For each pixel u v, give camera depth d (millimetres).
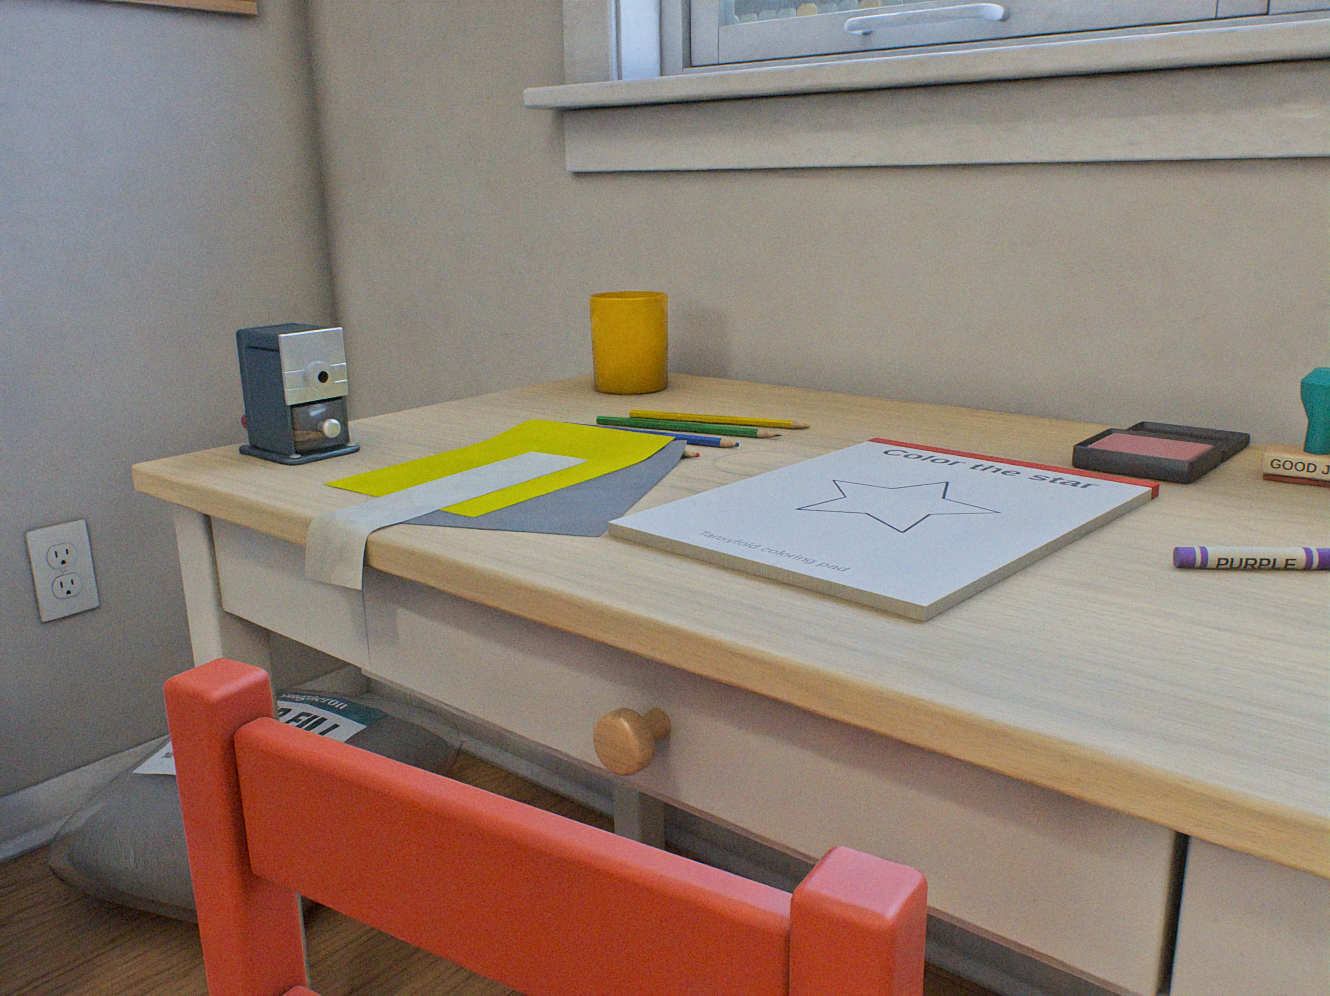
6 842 1394
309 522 716
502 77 1326
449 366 1503
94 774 1471
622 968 331
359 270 1581
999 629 522
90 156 1352
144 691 1513
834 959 282
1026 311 989
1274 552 590
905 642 510
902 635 517
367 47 1466
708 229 1186
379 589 720
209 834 419
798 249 1122
